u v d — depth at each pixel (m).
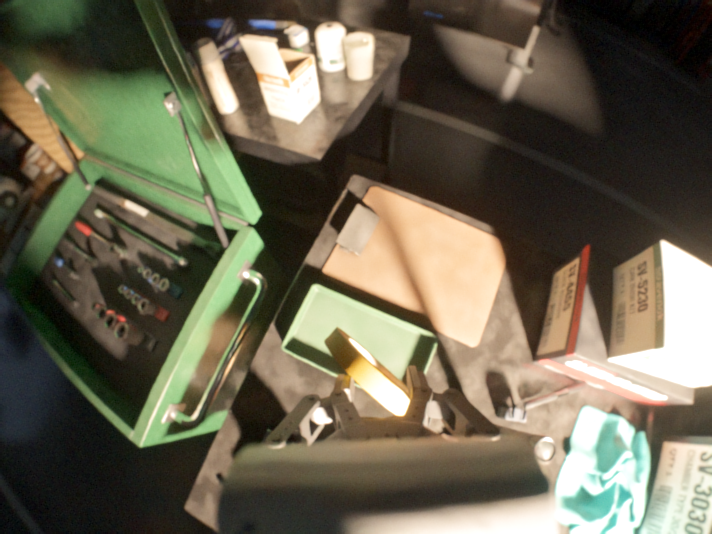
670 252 0.316
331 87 0.862
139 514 1.105
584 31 2.834
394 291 0.555
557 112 2.115
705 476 0.282
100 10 0.230
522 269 0.571
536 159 1.907
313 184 1.574
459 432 0.164
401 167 1.862
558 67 2.397
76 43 0.295
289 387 0.496
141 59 0.299
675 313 0.284
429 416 0.200
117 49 0.290
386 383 0.222
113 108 0.443
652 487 0.380
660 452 0.406
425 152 1.910
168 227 0.713
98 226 0.743
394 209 0.618
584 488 0.405
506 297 0.551
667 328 0.278
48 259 0.706
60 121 0.606
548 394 0.467
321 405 0.200
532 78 2.286
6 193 0.659
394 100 1.219
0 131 0.718
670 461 0.371
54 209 0.684
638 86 2.415
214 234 0.722
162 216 0.747
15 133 0.747
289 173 1.605
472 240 0.592
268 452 0.053
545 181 1.836
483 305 0.543
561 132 2.024
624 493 0.384
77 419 1.273
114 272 0.687
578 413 0.464
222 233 0.574
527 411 0.438
